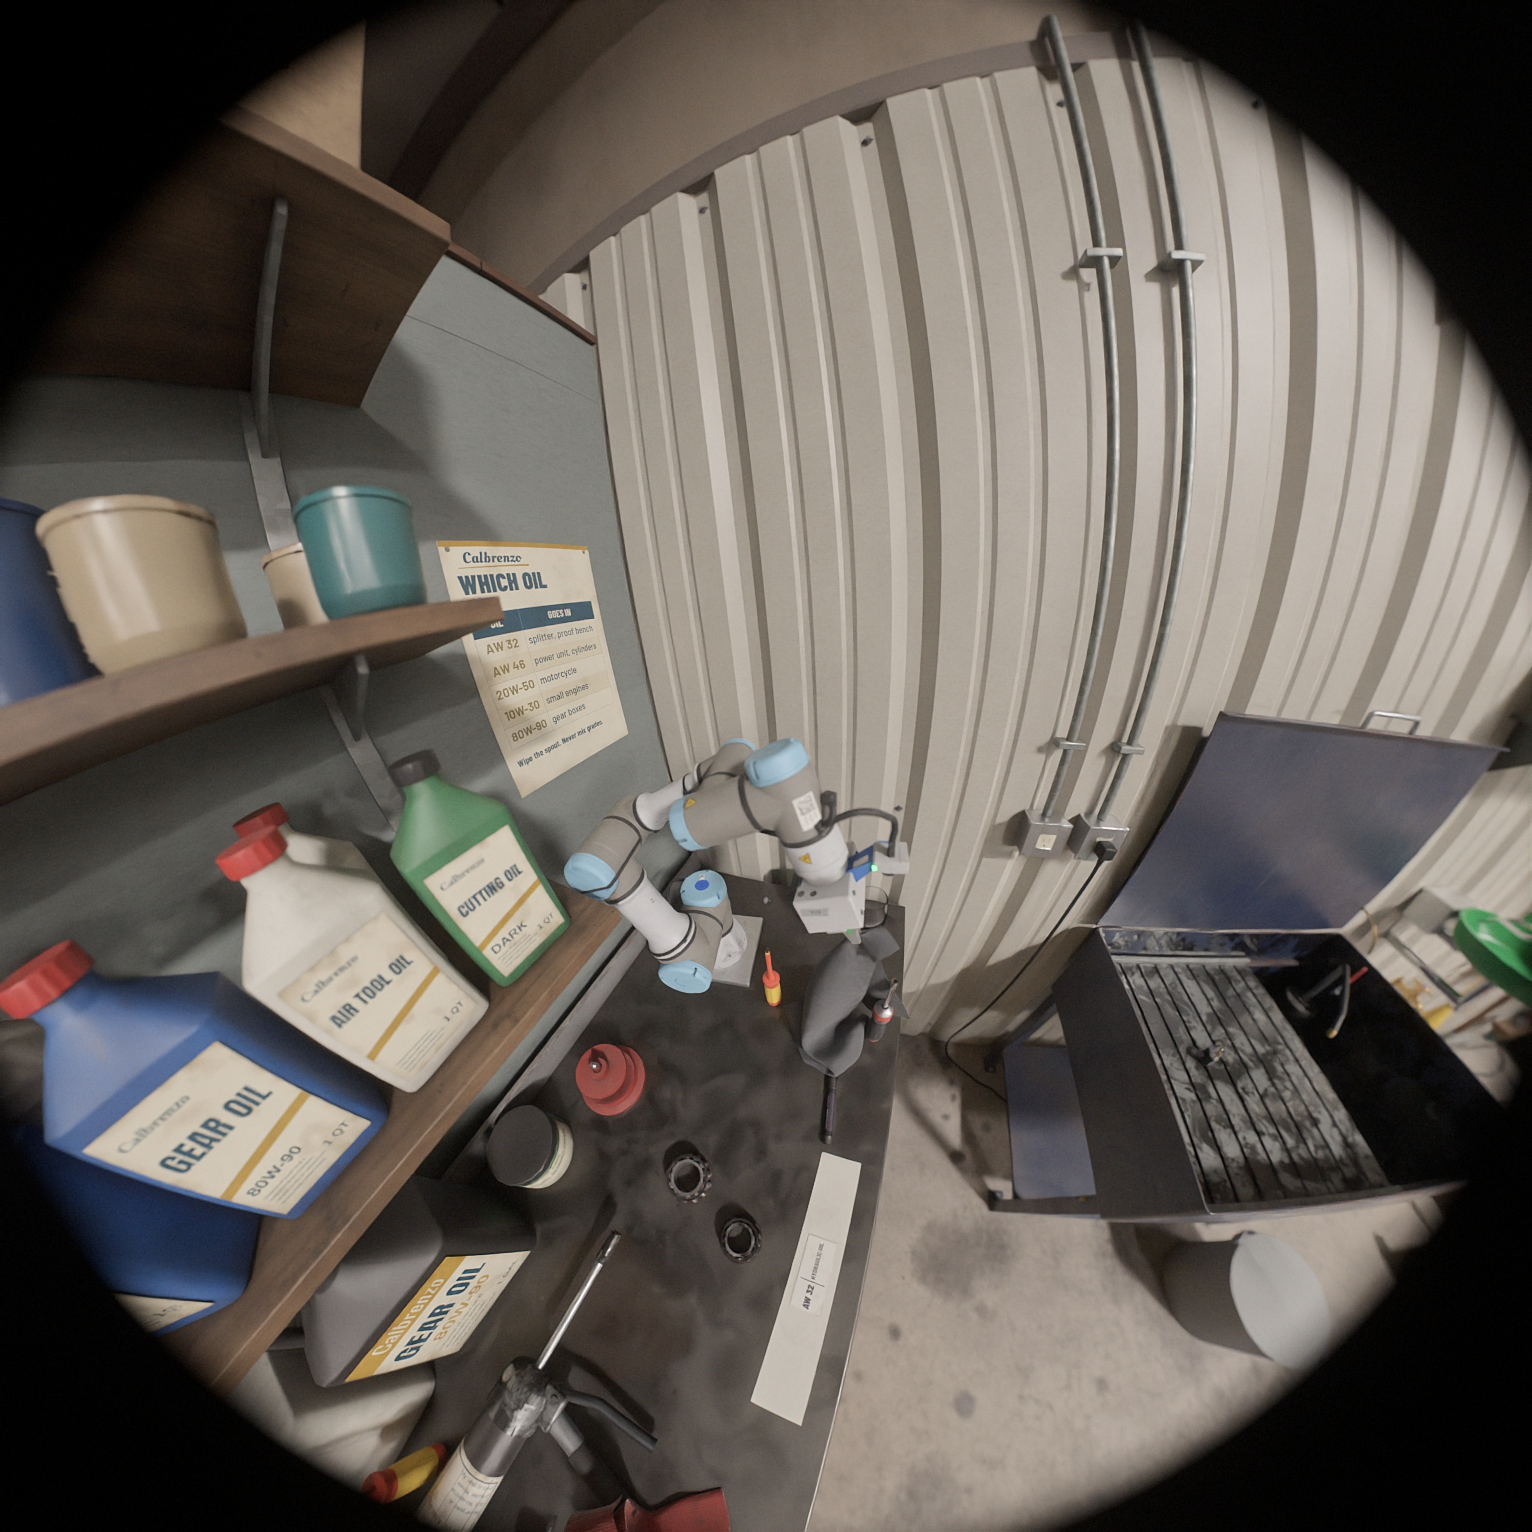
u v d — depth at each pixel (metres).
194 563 0.056
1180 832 0.383
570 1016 0.494
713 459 0.475
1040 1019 0.666
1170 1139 0.193
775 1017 0.533
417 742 0.320
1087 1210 0.248
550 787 0.524
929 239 0.196
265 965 0.088
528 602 0.444
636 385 0.437
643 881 0.439
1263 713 0.274
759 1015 0.540
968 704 0.508
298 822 0.200
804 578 0.523
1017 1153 0.523
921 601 0.484
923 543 0.441
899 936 0.655
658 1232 0.236
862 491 0.422
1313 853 0.252
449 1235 0.132
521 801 0.471
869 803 0.667
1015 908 0.642
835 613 0.528
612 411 0.473
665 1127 0.367
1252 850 0.320
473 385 0.270
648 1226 0.242
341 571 0.119
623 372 0.428
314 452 0.154
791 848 0.315
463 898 0.216
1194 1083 0.262
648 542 0.587
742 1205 0.268
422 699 0.322
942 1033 0.974
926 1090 0.850
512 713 0.444
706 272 0.311
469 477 0.314
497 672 0.414
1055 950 0.638
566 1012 0.535
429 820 0.199
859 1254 0.201
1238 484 0.186
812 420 0.392
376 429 0.197
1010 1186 0.514
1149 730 0.385
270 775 0.176
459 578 0.338
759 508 0.489
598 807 0.633
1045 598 0.387
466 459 0.302
